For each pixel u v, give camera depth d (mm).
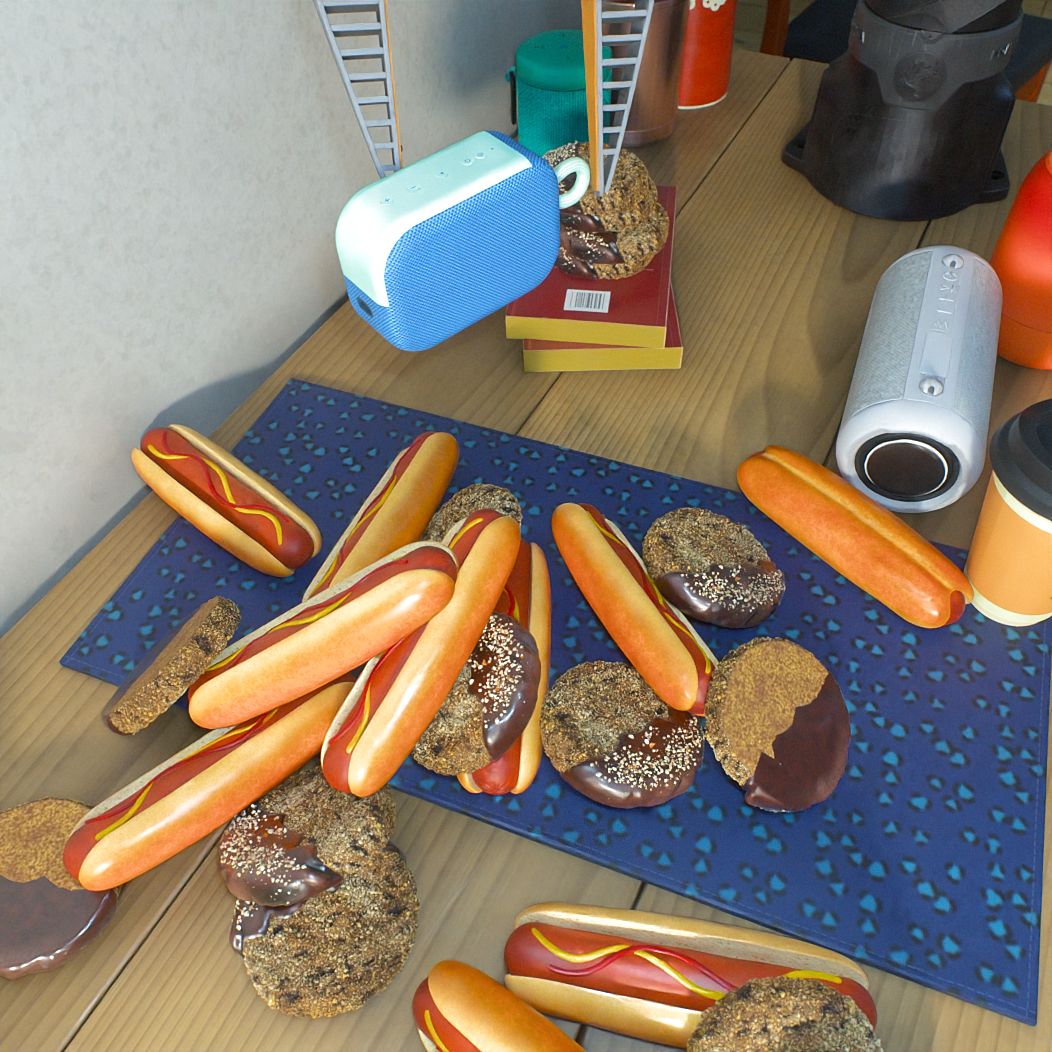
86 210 508
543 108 751
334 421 631
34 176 474
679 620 473
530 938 388
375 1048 390
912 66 695
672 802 451
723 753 425
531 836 443
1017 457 440
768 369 659
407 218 384
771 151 851
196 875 439
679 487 583
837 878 426
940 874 426
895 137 737
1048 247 581
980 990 394
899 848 434
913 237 757
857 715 479
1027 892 420
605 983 379
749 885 425
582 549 500
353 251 397
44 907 415
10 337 493
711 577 494
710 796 453
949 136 732
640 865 432
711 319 696
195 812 413
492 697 423
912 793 451
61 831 438
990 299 589
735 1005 352
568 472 594
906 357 544
